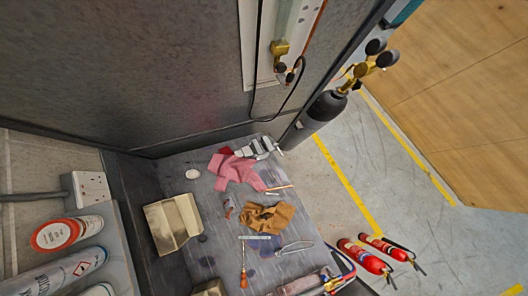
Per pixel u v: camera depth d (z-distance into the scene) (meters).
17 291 0.212
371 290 1.043
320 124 0.932
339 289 1.102
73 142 0.455
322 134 1.884
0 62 0.223
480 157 1.434
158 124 0.516
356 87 0.689
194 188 0.747
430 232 1.608
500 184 1.396
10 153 0.332
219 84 0.413
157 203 0.556
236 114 0.619
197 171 0.735
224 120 0.640
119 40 0.241
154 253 0.515
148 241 0.515
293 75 0.384
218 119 0.614
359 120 1.984
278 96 0.578
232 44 0.308
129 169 0.590
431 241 1.580
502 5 1.025
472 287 1.475
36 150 0.378
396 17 2.334
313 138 1.858
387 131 1.960
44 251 0.282
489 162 1.396
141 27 0.233
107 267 0.338
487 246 1.602
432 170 1.831
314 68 0.472
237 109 0.580
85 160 0.487
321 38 0.363
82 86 0.299
